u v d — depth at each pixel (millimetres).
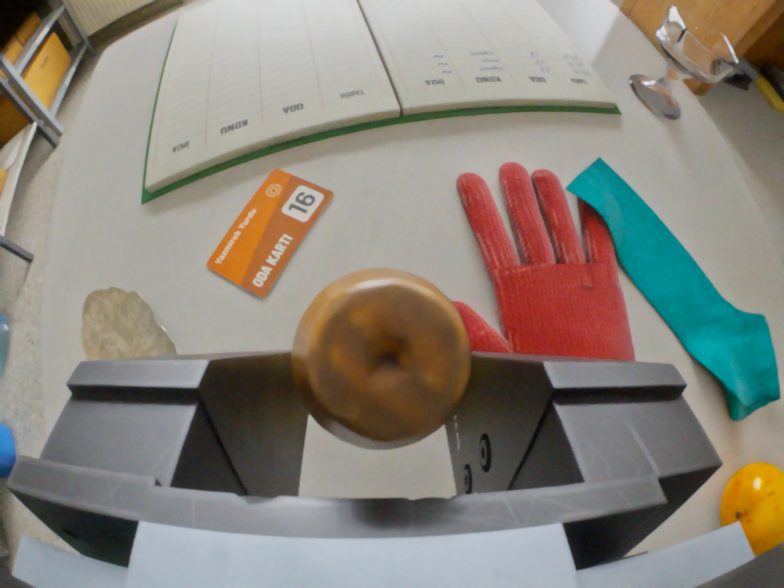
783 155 338
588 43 303
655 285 256
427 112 253
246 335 218
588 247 242
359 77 242
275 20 247
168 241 219
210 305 217
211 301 217
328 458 214
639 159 278
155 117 218
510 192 239
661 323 254
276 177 233
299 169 237
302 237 229
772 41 309
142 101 231
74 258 206
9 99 498
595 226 241
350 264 232
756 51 351
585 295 229
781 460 257
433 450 222
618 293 234
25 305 836
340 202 237
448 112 257
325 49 245
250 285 221
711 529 238
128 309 205
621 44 313
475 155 255
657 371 54
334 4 257
